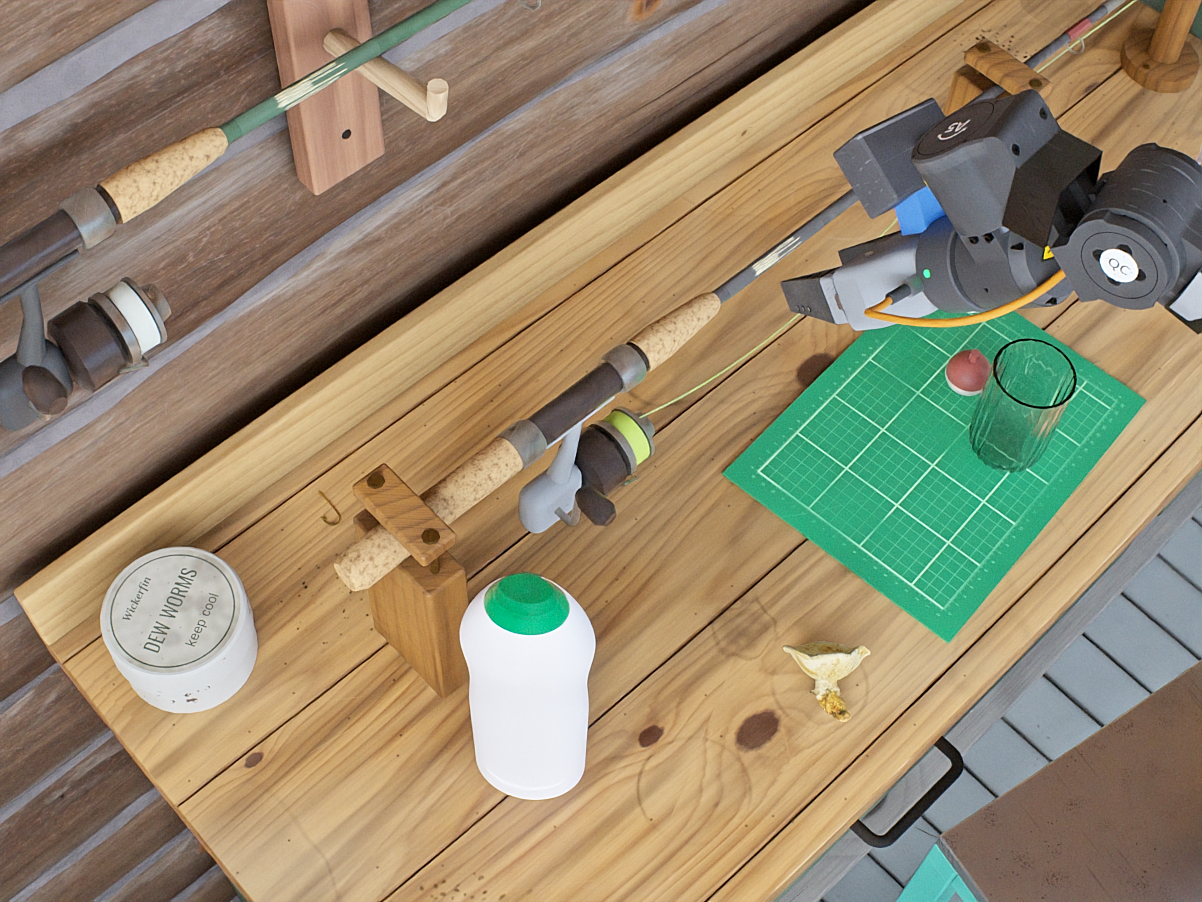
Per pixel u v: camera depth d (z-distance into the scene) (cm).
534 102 120.2
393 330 120.5
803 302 99.8
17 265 79.0
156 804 150.7
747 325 130.5
